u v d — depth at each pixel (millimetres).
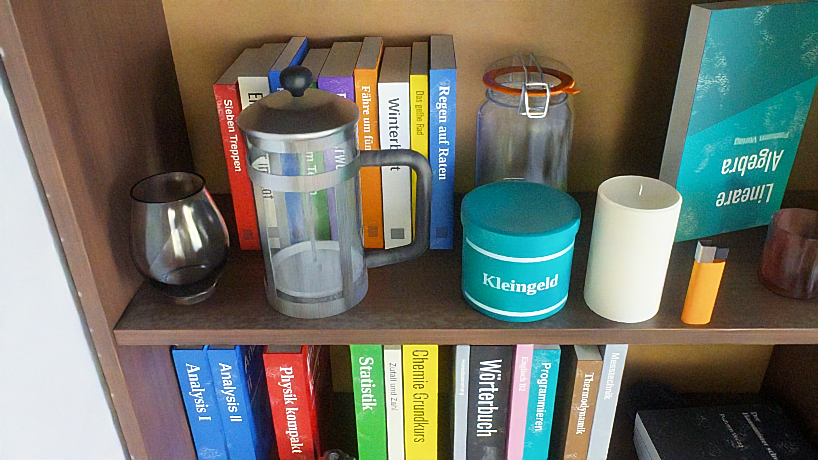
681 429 825
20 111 485
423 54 671
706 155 660
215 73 745
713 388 968
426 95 621
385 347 725
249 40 726
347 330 587
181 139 762
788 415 843
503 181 631
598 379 730
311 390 780
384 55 692
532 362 727
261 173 539
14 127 497
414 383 753
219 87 617
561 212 578
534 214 576
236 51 733
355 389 743
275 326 592
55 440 550
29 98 480
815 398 830
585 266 668
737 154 672
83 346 596
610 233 557
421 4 705
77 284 562
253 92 622
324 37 724
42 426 531
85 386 599
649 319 593
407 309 611
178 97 753
